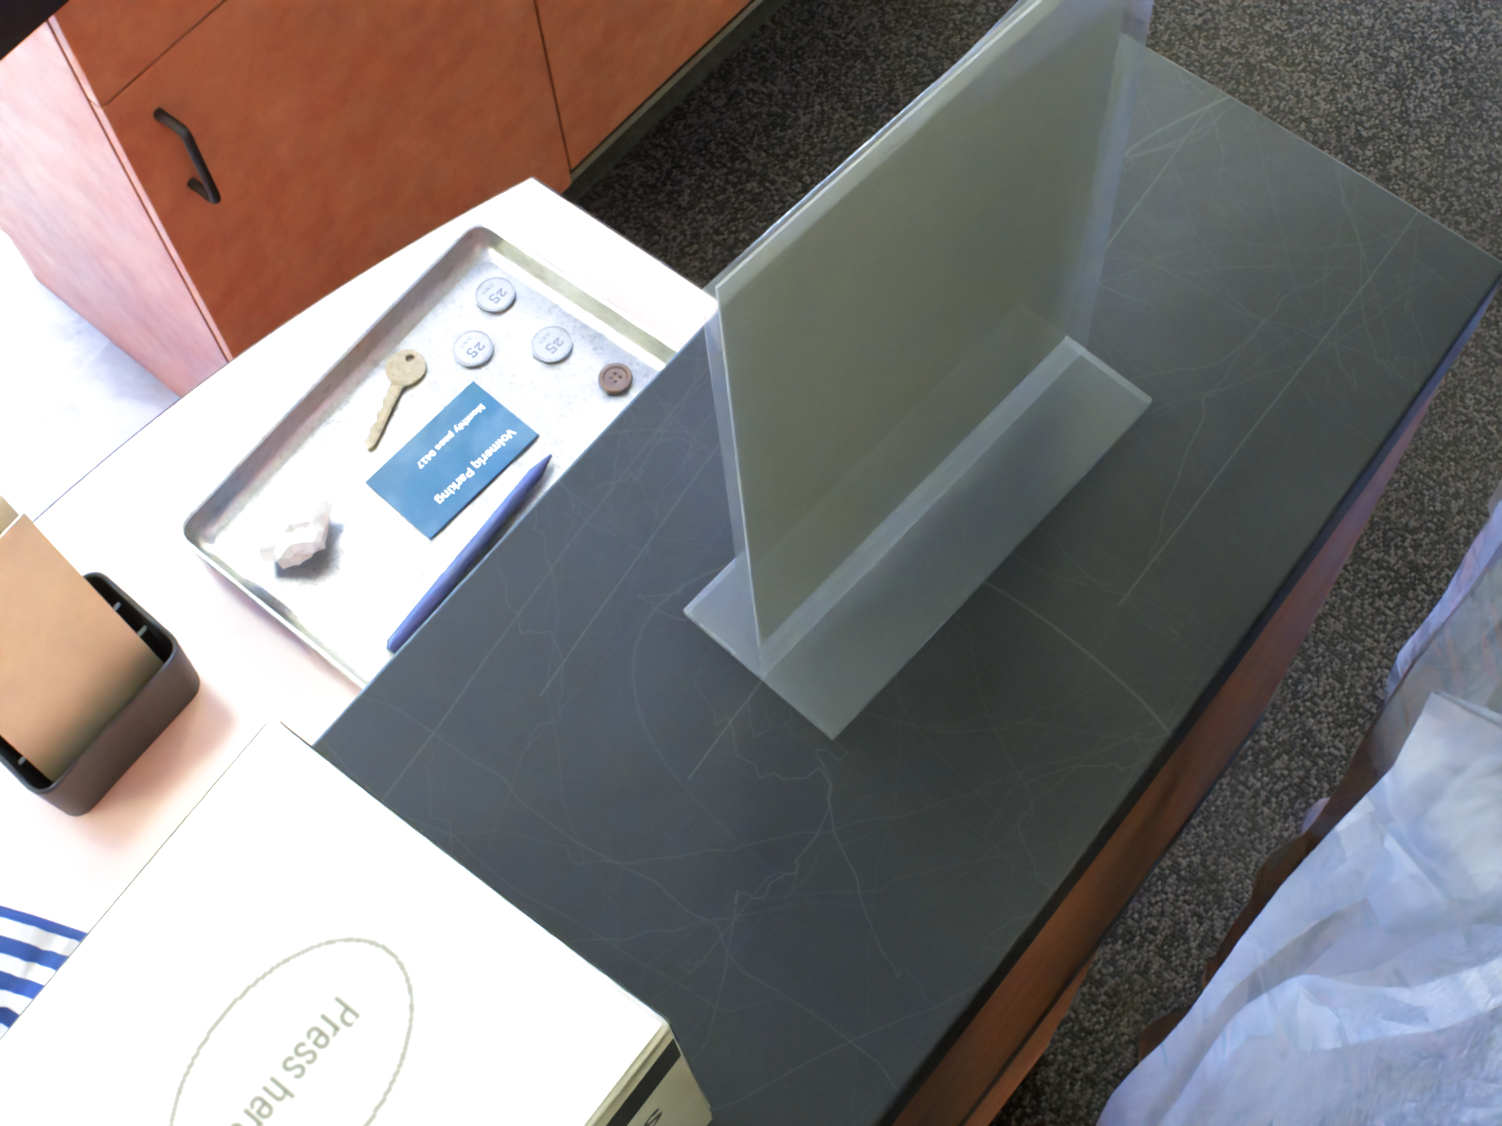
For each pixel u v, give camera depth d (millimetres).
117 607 951
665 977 511
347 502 1031
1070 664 551
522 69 1941
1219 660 551
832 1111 495
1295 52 2380
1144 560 565
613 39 2055
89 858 946
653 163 2301
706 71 2361
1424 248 614
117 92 1458
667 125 2327
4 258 2254
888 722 543
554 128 2065
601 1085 376
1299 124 2328
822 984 510
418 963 387
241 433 1054
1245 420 585
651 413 587
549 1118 373
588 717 544
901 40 2385
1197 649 552
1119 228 617
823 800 533
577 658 552
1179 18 2403
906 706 545
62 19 1358
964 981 511
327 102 1701
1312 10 2412
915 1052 502
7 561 859
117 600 976
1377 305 604
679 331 1081
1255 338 598
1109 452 581
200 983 384
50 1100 373
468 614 558
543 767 537
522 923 391
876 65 2367
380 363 1070
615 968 512
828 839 528
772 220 2263
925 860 525
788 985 510
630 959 513
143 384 2171
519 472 1039
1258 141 633
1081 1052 1837
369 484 1034
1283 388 590
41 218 1937
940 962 513
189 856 396
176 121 1504
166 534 1027
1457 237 616
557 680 549
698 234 2255
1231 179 626
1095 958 1878
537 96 1997
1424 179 2293
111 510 1033
